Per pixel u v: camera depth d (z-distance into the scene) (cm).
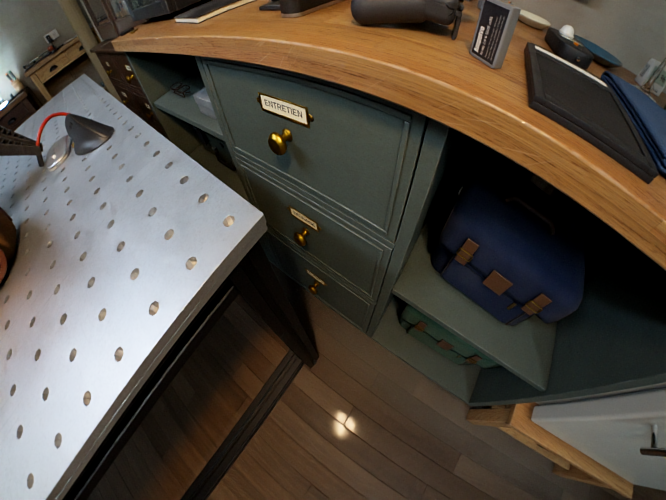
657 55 22.1
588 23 28.2
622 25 24.0
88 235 22.4
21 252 22.0
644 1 19.3
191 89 66.4
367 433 73.6
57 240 22.5
